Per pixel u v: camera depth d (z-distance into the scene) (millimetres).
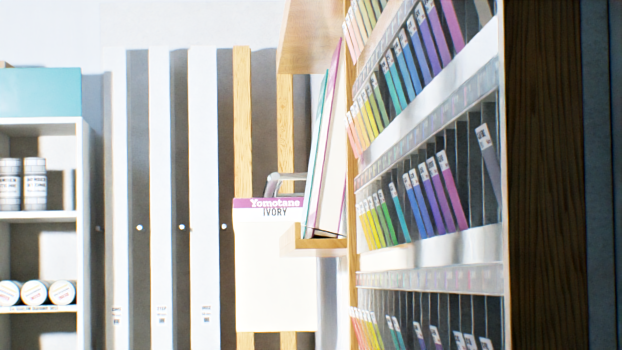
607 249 1289
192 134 6212
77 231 5900
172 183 6385
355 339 3144
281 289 4566
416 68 2000
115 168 6196
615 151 1285
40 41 6496
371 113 2633
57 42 6497
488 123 1521
